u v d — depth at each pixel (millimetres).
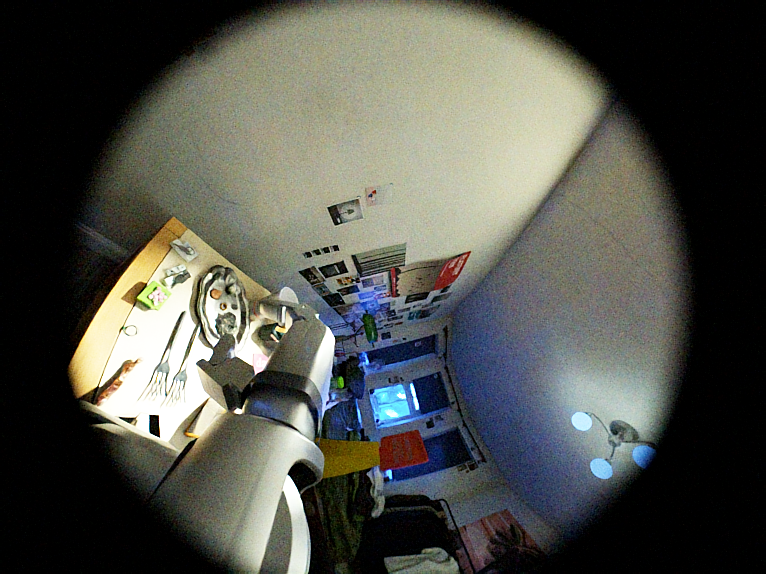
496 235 777
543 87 158
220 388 57
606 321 376
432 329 2270
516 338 1030
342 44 120
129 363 99
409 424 2121
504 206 581
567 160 340
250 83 136
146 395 111
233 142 218
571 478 390
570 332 571
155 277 166
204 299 273
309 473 50
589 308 457
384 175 414
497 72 157
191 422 163
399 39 120
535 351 839
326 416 1052
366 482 958
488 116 257
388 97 224
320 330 103
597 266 393
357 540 544
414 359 2603
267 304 139
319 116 237
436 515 765
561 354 630
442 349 2450
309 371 70
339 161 349
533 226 693
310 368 72
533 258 760
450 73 175
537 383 813
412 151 355
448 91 212
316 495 693
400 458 545
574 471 390
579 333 516
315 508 634
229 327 331
